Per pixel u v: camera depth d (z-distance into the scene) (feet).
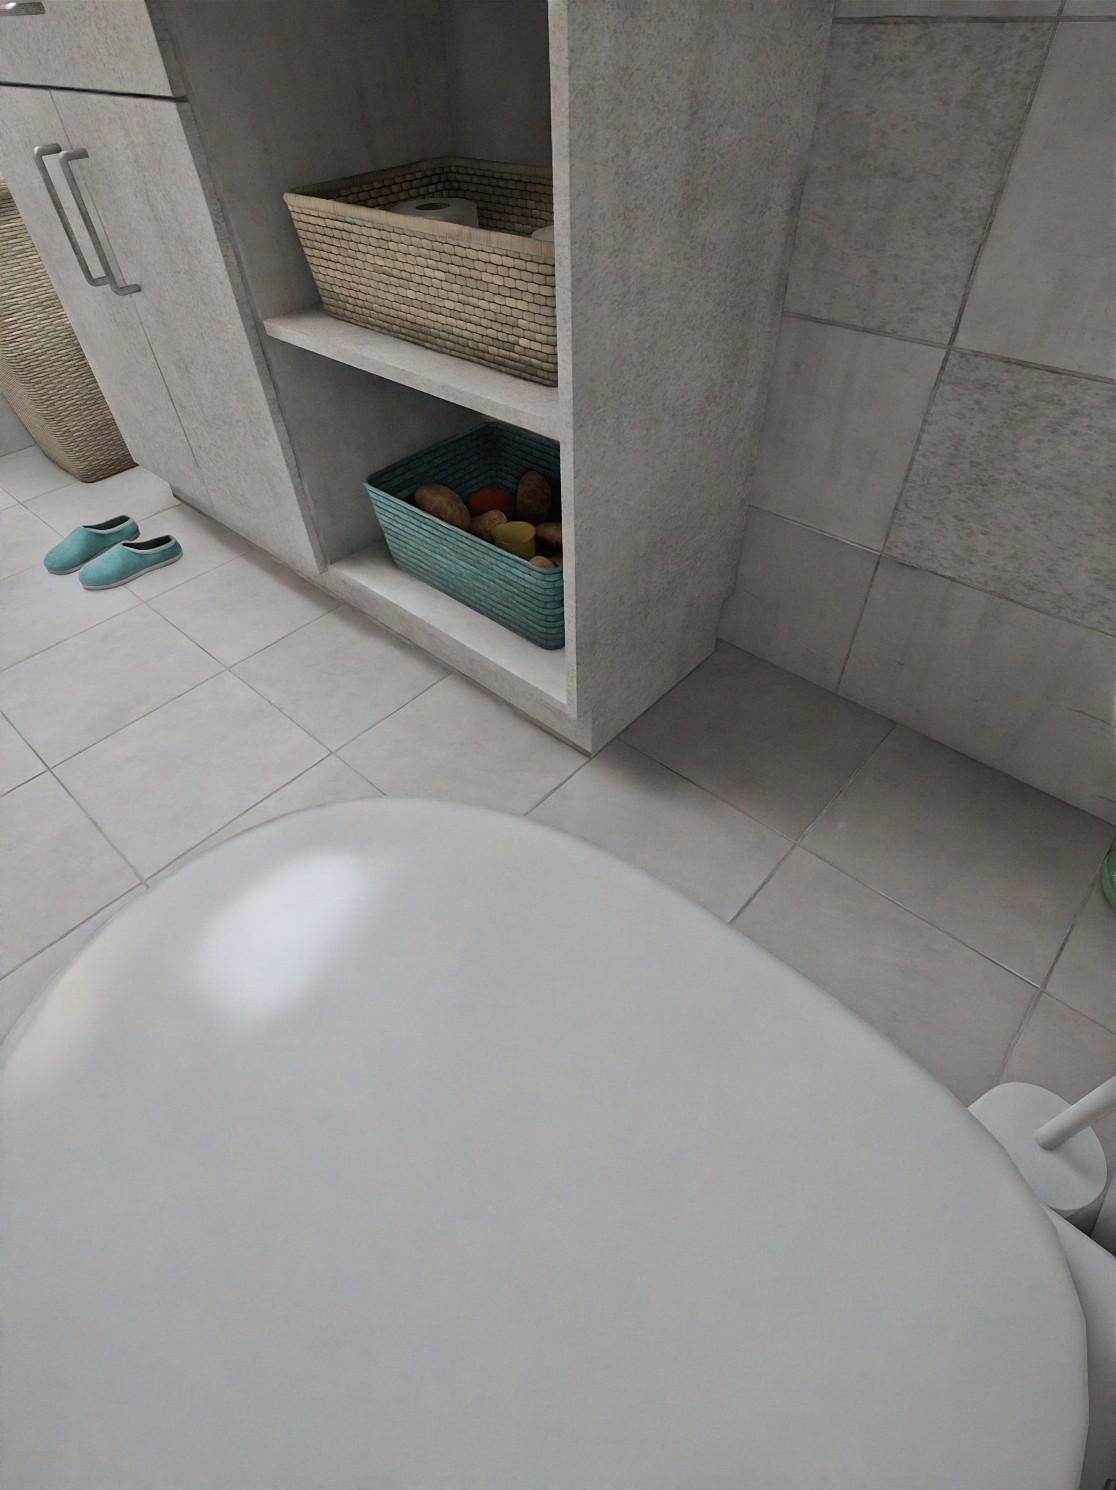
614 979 1.159
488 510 4.205
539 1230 0.928
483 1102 1.036
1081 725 3.006
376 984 1.163
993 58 2.114
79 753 3.682
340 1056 1.087
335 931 1.233
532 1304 0.877
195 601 4.557
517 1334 0.858
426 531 3.533
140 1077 1.080
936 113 2.264
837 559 3.339
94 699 3.960
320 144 3.039
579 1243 0.917
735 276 2.563
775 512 3.421
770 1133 0.998
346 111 3.053
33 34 3.034
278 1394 0.830
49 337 4.984
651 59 1.870
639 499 2.780
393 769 3.530
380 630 4.285
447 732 3.688
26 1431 0.824
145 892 1.343
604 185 1.949
